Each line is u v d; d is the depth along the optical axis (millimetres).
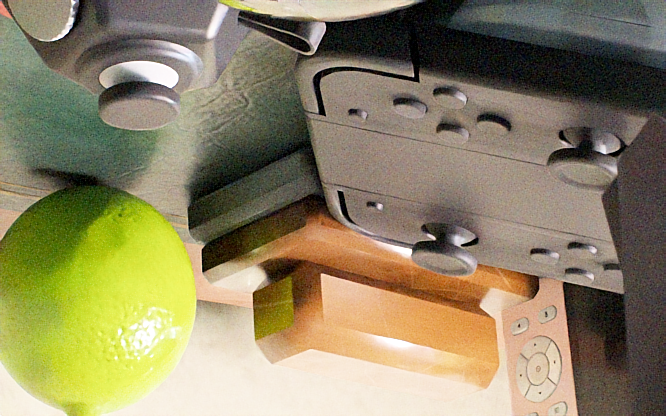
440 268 470
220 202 505
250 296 593
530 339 587
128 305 468
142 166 492
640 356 68
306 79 402
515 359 590
